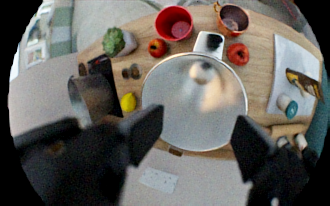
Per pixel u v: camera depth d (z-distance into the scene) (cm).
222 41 9.5
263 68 23.0
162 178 33.3
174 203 23.5
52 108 41.2
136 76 42.7
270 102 24.5
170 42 31.9
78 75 63.0
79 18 141.1
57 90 45.1
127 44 30.7
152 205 22.8
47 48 112.0
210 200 22.3
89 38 156.2
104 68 47.9
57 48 147.1
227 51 24.0
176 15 23.3
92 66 51.6
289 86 18.1
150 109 5.4
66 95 54.0
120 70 44.8
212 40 9.9
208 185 28.6
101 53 45.0
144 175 34.5
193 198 24.6
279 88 20.9
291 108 14.6
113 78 48.2
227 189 24.5
